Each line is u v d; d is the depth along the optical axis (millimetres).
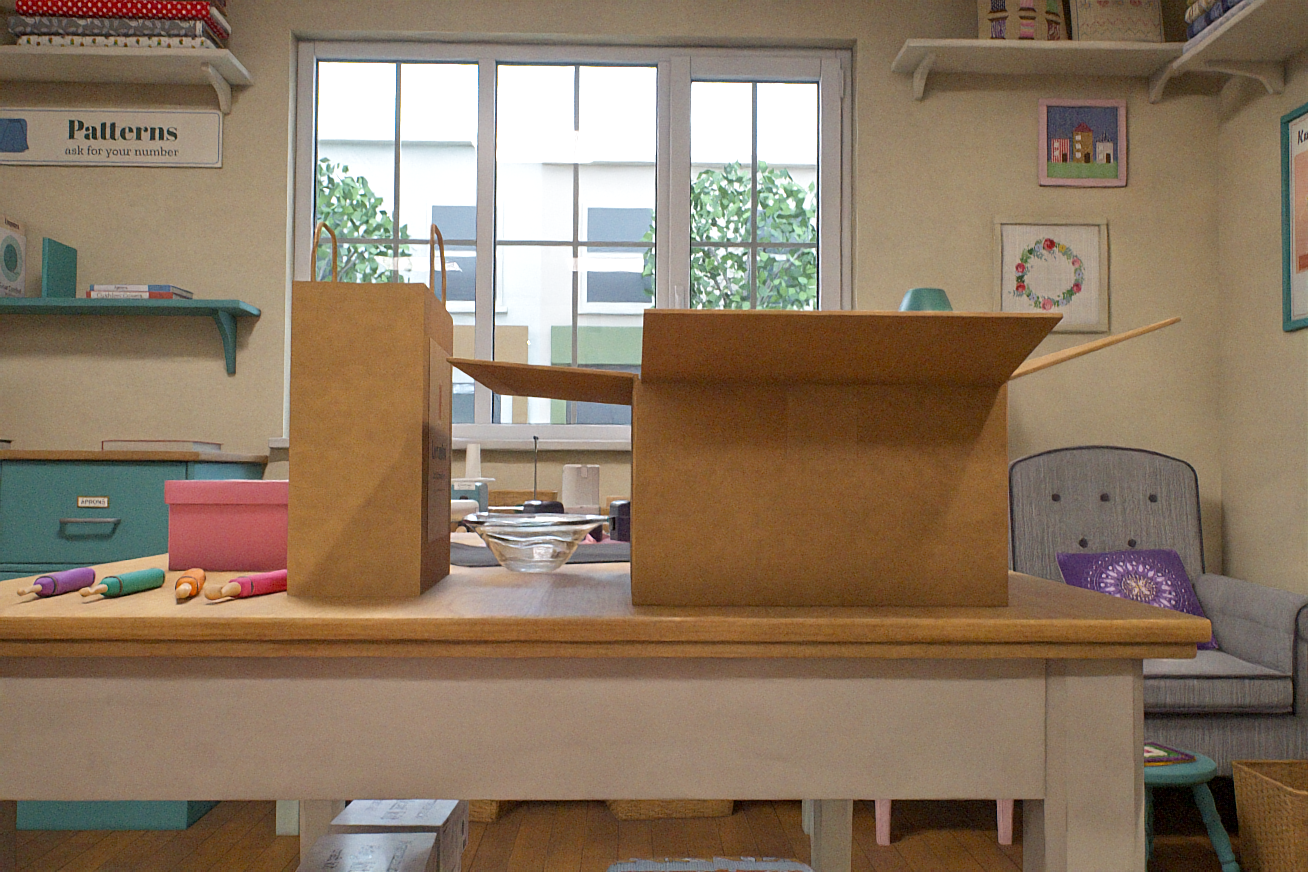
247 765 847
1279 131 3461
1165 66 3704
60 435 3687
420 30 3761
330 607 869
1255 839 2752
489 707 853
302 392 960
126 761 845
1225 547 3754
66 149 3705
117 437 3692
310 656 824
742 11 3793
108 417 3693
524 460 3725
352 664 852
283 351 3715
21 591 882
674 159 3834
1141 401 3787
